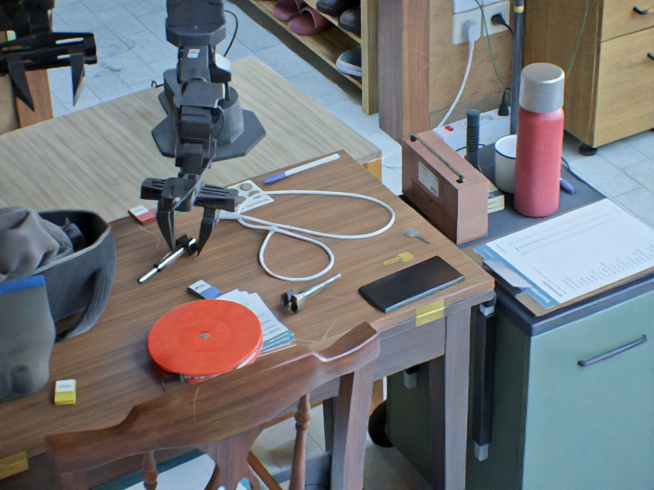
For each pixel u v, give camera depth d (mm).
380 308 2485
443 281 2530
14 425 2280
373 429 3295
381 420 3292
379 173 3101
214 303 2454
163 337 2403
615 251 2827
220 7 2759
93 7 5123
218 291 2524
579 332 2734
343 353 2127
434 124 4380
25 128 3175
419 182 2921
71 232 2556
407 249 2622
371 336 2151
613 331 2779
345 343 2142
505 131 4422
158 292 2539
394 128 4371
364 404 2230
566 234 2874
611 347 2797
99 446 1989
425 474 3202
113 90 4663
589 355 2777
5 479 2270
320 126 3155
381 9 4236
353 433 2258
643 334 2825
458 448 2733
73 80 2329
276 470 3310
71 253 2476
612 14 4021
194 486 2588
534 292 2732
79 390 2342
